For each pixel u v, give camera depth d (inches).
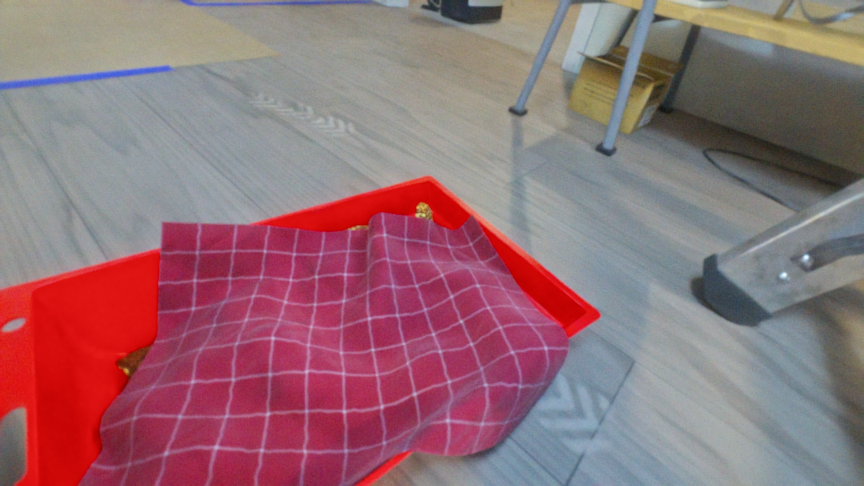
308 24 53.73
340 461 11.19
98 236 18.24
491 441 11.40
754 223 28.58
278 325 13.57
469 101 39.58
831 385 17.80
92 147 23.69
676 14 28.08
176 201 20.98
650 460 13.91
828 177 37.94
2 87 27.64
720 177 34.11
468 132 33.61
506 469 12.96
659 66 39.47
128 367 12.89
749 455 14.60
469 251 18.31
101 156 23.12
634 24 47.72
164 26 43.66
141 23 43.28
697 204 29.56
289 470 10.55
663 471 13.67
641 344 18.02
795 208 31.05
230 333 13.33
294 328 13.86
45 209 19.08
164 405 11.22
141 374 12.61
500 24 74.91
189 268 14.10
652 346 18.03
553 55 61.15
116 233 18.55
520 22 79.90
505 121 36.83
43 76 29.91
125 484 9.92
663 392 16.19
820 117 40.16
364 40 51.61
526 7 98.09
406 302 15.33
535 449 13.61
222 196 21.89
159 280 13.64
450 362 13.07
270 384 12.15
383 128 31.74
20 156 21.99
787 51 39.76
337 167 26.06
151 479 9.77
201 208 20.84
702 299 21.12
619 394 15.81
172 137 25.92
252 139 27.27
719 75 44.26
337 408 12.13
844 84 38.06
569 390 15.61
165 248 13.43
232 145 26.26
